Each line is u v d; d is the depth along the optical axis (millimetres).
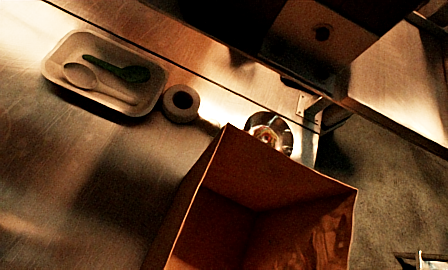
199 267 393
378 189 1744
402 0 174
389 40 306
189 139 472
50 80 402
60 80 422
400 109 261
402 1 175
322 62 237
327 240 252
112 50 472
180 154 455
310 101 569
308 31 214
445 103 292
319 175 245
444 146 242
